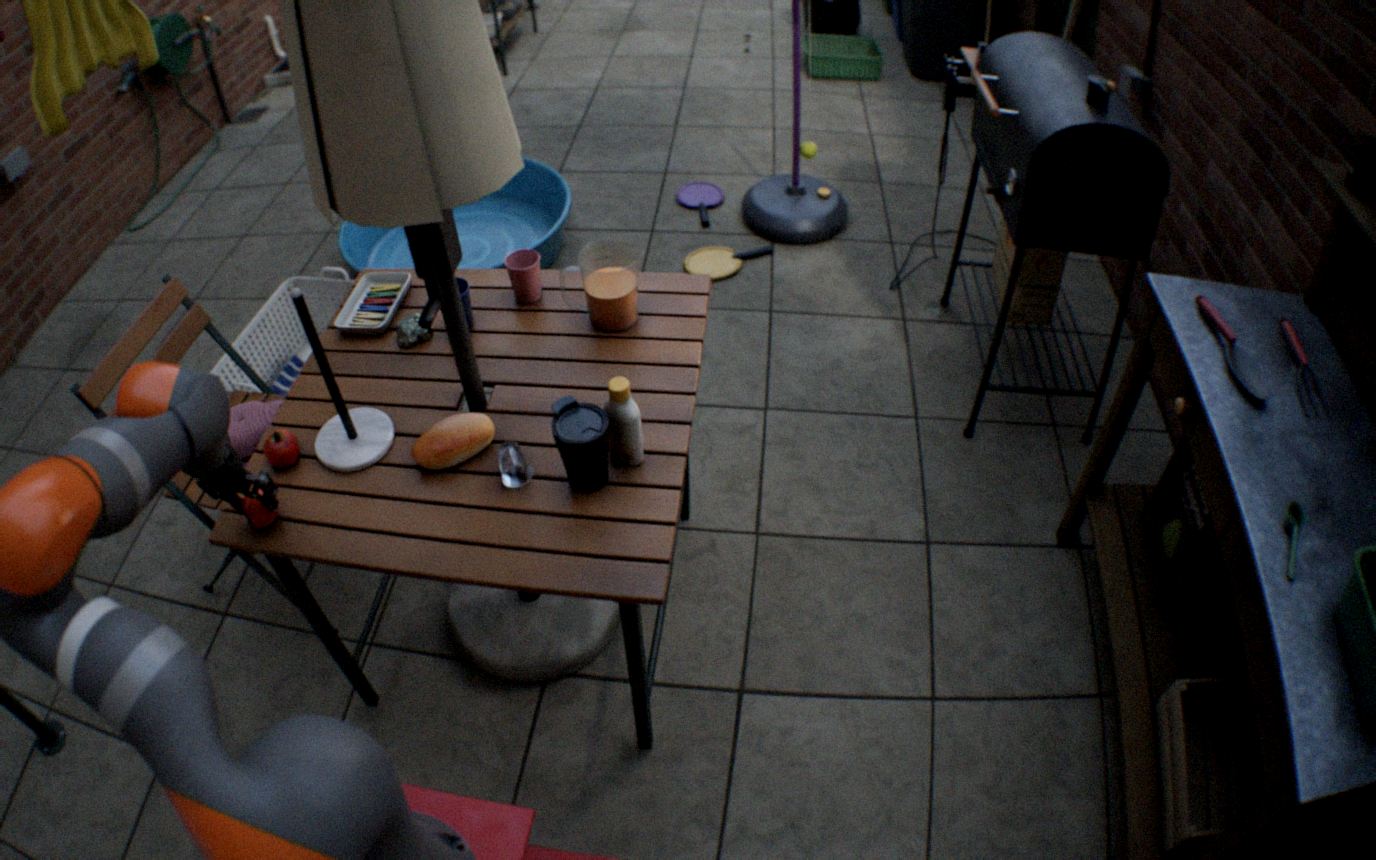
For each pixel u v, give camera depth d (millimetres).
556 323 1714
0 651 2098
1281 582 892
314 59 1010
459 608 2042
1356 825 796
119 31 2024
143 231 3859
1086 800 1473
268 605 2173
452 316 1436
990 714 1692
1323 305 1248
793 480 2282
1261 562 927
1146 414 2250
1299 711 742
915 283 2830
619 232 3240
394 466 1494
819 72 4089
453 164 1116
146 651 768
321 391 1652
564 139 3868
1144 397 2301
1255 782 1146
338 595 2179
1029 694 1704
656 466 1414
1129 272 1826
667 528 1320
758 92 4058
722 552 2144
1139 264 2440
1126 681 1456
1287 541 937
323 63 1009
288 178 3985
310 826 734
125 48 2067
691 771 1728
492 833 1113
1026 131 1727
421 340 1722
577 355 1636
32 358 3207
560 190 3194
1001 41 2012
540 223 3338
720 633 1974
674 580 2102
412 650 2039
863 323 2710
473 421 1469
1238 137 1638
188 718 754
